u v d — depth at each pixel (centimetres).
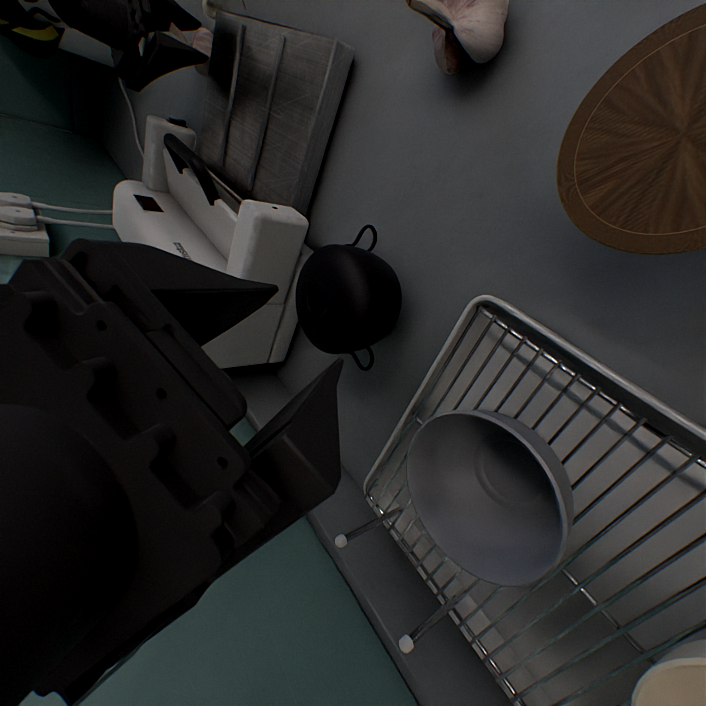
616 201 18.8
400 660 32.1
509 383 29.8
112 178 104.6
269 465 10.3
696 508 22.2
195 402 8.5
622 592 22.9
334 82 39.0
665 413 21.3
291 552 37.1
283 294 45.6
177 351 9.4
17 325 8.4
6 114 116.7
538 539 23.9
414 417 33.8
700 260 21.5
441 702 30.3
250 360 49.2
